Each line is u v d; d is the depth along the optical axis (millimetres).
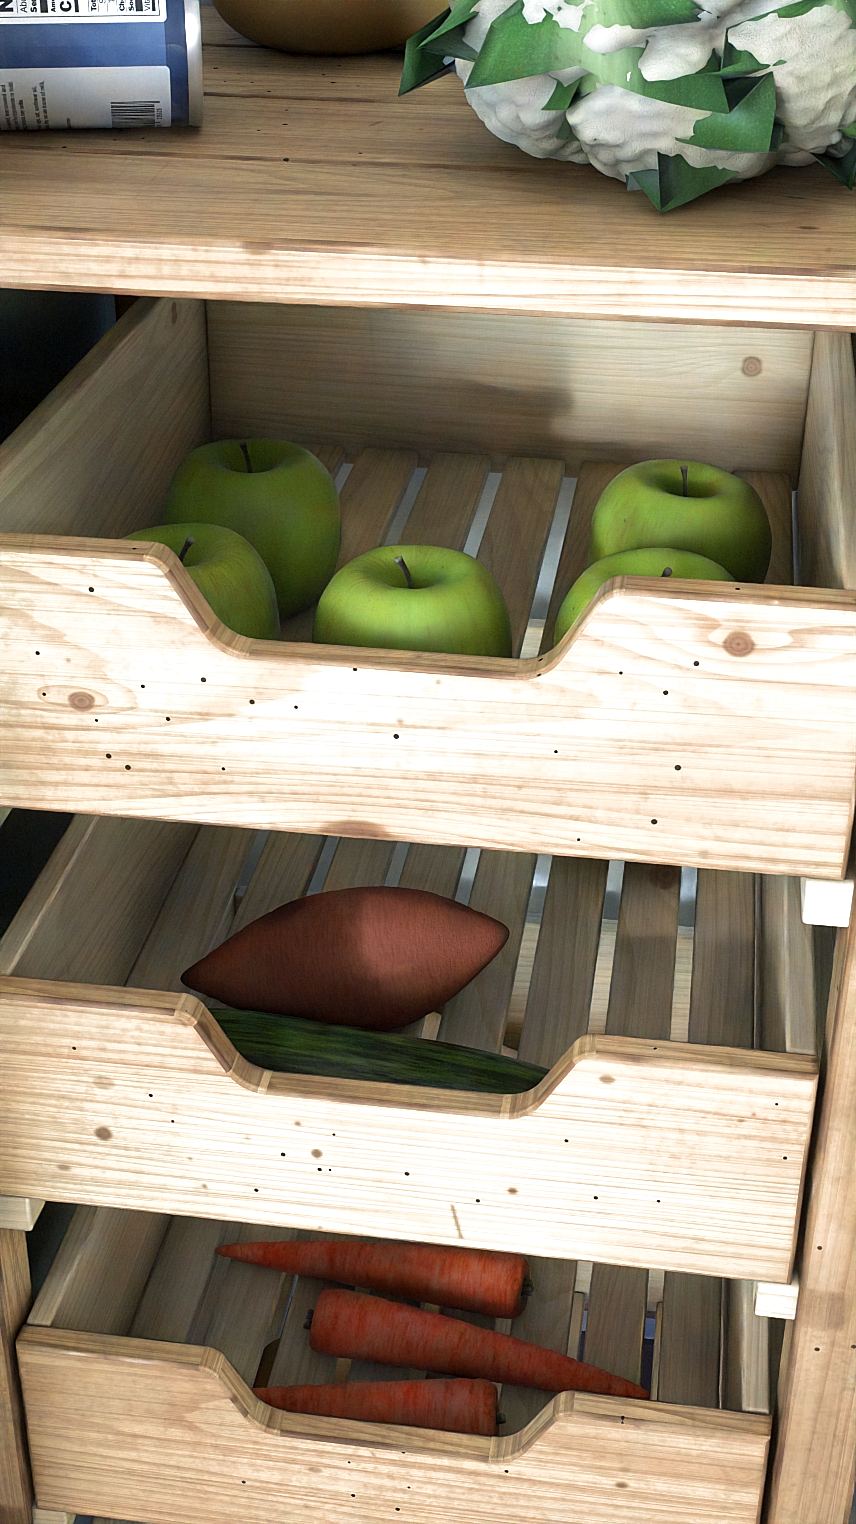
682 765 669
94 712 694
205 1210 804
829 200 639
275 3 811
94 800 712
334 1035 820
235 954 882
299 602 826
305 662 672
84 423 814
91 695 691
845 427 772
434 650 703
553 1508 860
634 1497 848
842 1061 722
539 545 905
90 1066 775
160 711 690
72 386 807
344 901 876
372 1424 867
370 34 826
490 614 717
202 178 659
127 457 878
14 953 788
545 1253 787
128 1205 809
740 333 955
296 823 704
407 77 684
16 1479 907
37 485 762
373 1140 772
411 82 687
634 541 787
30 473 753
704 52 596
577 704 663
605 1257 784
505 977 935
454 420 999
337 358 992
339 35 824
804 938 801
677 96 594
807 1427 815
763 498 955
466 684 666
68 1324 899
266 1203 797
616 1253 782
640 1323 1000
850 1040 717
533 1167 766
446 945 865
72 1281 899
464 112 751
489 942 874
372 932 862
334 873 1012
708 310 584
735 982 933
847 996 707
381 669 668
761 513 797
